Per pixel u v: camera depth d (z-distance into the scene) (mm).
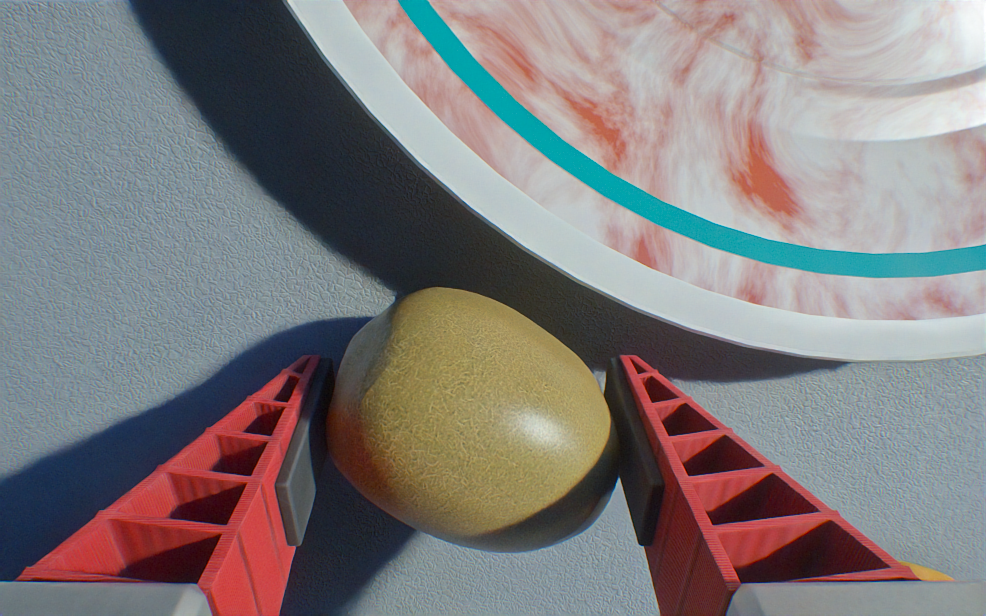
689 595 76
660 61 118
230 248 126
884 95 122
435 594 142
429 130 103
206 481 82
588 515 95
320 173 124
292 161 123
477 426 86
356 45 100
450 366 89
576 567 143
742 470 83
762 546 75
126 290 126
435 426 86
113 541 75
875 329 114
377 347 95
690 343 135
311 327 129
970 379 141
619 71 116
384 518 138
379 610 142
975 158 123
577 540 142
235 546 72
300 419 98
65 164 121
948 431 143
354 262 128
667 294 110
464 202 104
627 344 134
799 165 120
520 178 106
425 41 104
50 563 67
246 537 75
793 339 113
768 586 61
